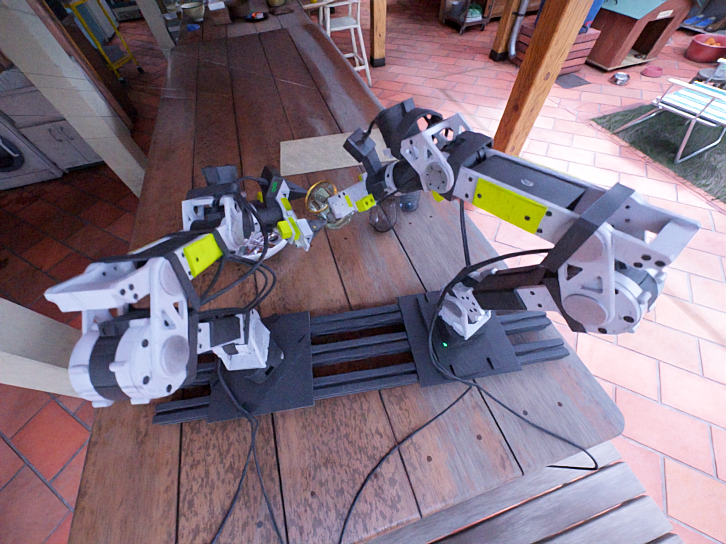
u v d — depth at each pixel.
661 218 0.257
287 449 0.571
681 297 1.550
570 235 0.265
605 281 0.268
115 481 0.557
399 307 0.694
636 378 1.331
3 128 2.131
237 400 0.577
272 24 2.226
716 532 1.025
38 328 1.017
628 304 0.270
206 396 0.600
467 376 0.588
